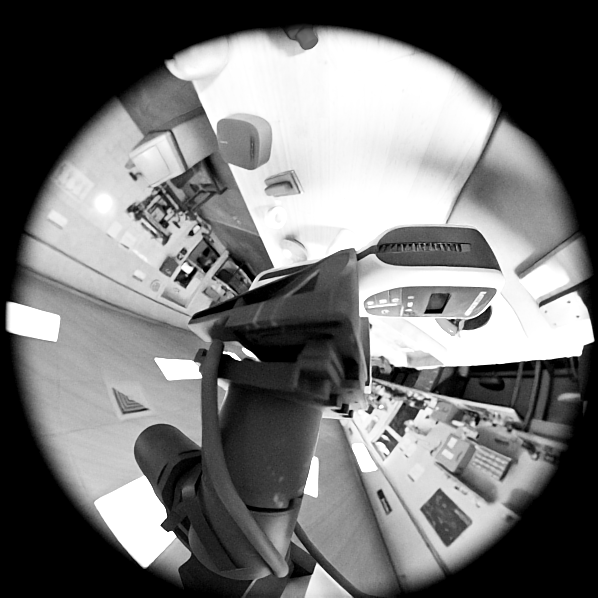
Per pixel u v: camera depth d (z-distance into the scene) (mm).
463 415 1065
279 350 70
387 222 216
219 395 2811
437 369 1657
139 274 2094
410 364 641
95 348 872
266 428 55
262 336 60
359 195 199
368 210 218
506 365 821
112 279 1500
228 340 86
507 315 131
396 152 97
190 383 2409
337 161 156
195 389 2371
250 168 205
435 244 69
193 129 319
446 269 61
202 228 3006
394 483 1372
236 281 4441
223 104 74
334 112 77
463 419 1070
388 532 598
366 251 94
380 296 96
